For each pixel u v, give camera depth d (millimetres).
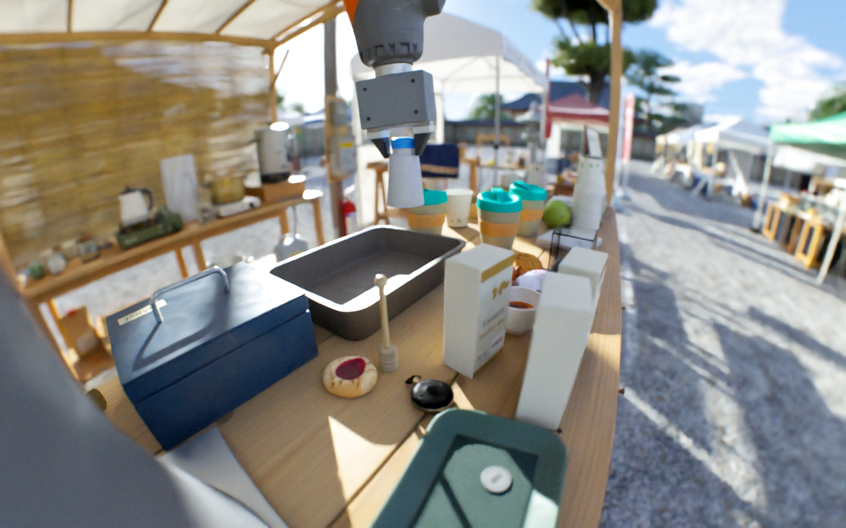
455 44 2134
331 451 231
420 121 428
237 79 1768
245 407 266
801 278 2281
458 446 234
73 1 652
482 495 191
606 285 507
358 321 359
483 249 314
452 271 289
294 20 1725
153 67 1255
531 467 210
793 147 3131
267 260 2283
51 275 816
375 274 553
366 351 360
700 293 2151
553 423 245
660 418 1122
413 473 202
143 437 206
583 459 215
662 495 784
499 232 605
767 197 10195
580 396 282
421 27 386
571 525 164
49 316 1690
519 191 708
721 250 3146
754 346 1440
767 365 1267
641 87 23635
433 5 360
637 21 18897
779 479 653
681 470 856
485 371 327
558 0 19312
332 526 170
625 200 5905
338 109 2353
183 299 294
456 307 300
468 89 3997
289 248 2033
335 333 386
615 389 285
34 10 550
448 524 171
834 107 14549
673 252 3070
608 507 795
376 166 3135
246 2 1300
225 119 1789
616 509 780
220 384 245
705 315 1842
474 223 865
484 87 3882
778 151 3324
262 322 278
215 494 136
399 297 416
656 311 1952
